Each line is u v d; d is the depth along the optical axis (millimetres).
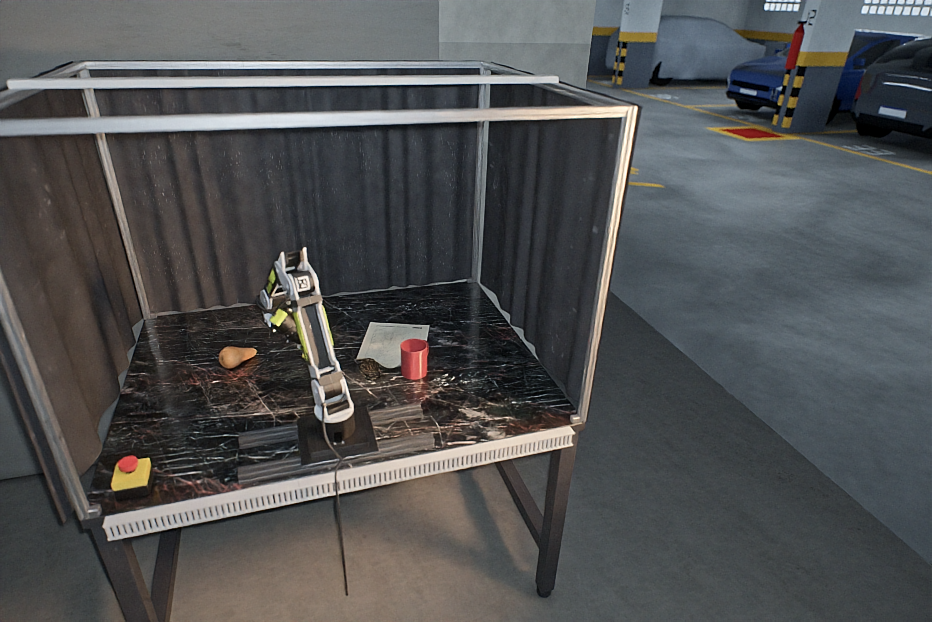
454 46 2346
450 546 2127
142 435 1505
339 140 1984
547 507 1791
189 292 2070
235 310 2108
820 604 1962
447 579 2006
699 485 2433
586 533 2196
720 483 2447
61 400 1288
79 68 1603
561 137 1583
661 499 2358
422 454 1476
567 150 1549
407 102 2007
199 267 2035
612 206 1312
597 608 1926
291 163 1970
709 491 2404
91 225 1637
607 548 2139
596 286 1423
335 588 1963
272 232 2064
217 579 1981
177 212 1938
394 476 1445
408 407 1593
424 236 2241
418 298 2233
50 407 1140
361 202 2112
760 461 2572
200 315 2068
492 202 2148
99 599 1904
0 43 1709
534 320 1911
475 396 1693
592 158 1453
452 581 2000
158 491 1339
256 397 1660
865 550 2164
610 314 3745
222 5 1824
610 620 1890
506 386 1742
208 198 1942
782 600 1971
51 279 1339
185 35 1832
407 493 2348
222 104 1828
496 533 2185
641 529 2221
